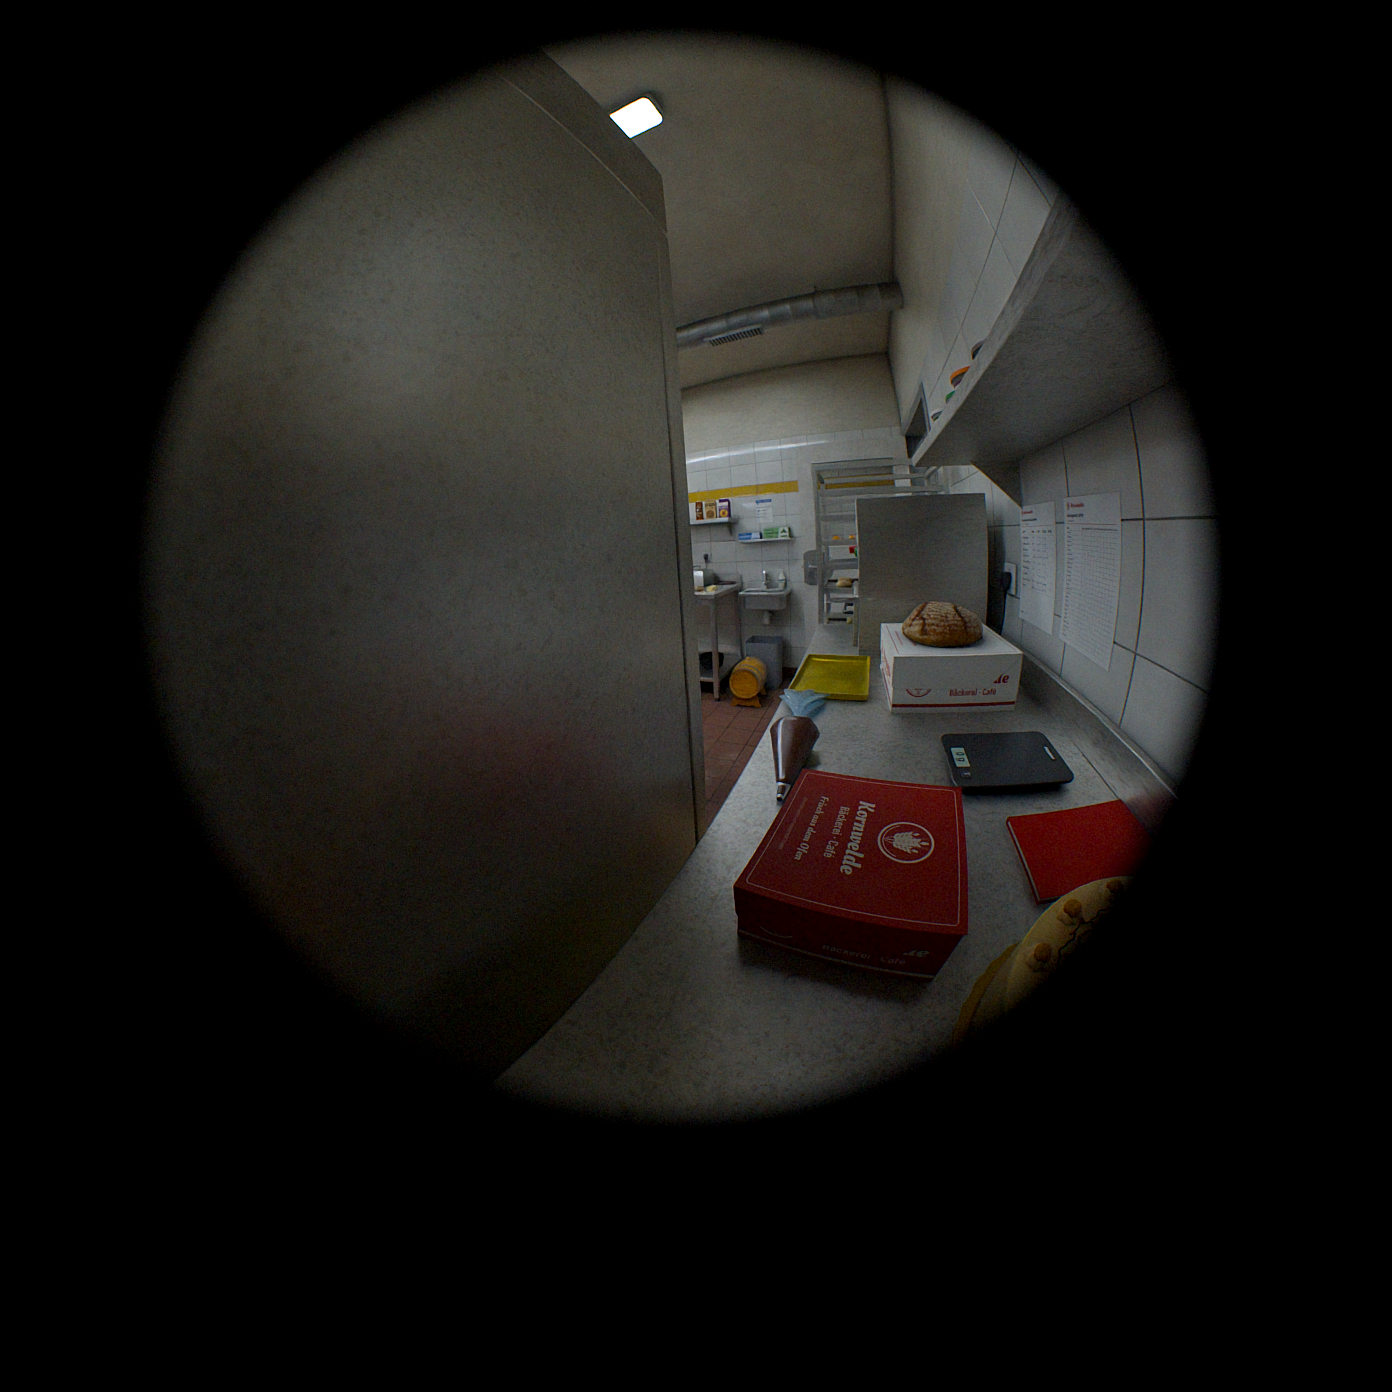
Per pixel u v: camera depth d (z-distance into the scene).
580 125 0.261
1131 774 0.209
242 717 0.090
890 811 0.306
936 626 0.685
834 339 2.436
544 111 0.205
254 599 0.104
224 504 0.087
